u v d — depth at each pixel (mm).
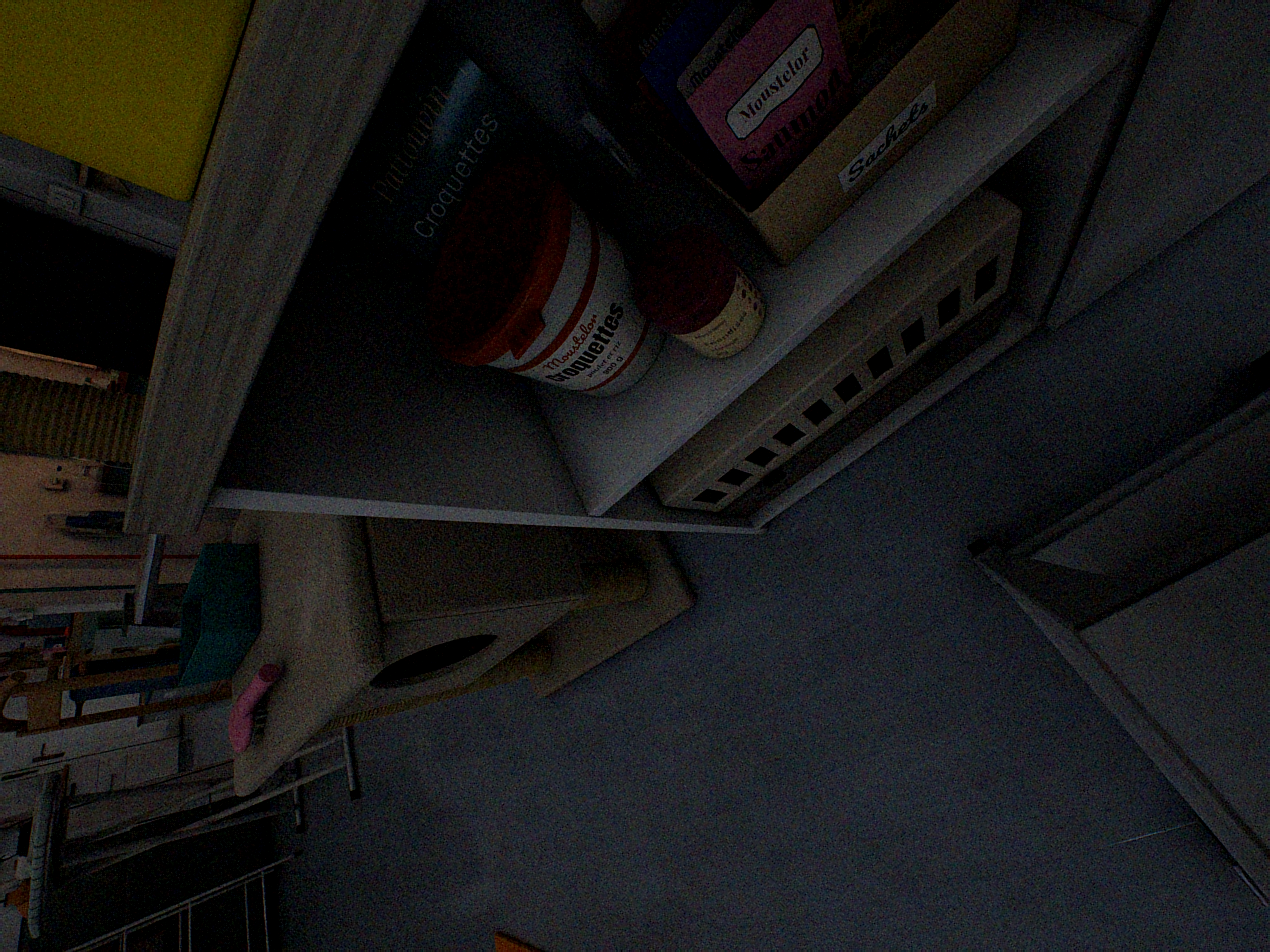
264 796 1638
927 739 623
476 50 401
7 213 1203
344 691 412
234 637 587
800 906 689
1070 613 140
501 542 611
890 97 247
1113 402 546
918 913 592
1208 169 359
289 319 309
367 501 266
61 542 2304
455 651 851
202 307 129
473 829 1228
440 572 511
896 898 611
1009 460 611
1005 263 419
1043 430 591
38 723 1228
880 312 416
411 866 1402
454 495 321
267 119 102
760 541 832
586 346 338
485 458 372
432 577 499
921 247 399
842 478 756
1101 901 481
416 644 529
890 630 677
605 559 1009
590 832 974
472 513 330
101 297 1450
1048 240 415
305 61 97
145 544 1032
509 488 370
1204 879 433
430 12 365
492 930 1125
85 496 2504
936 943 573
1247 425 341
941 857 588
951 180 269
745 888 748
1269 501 122
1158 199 364
